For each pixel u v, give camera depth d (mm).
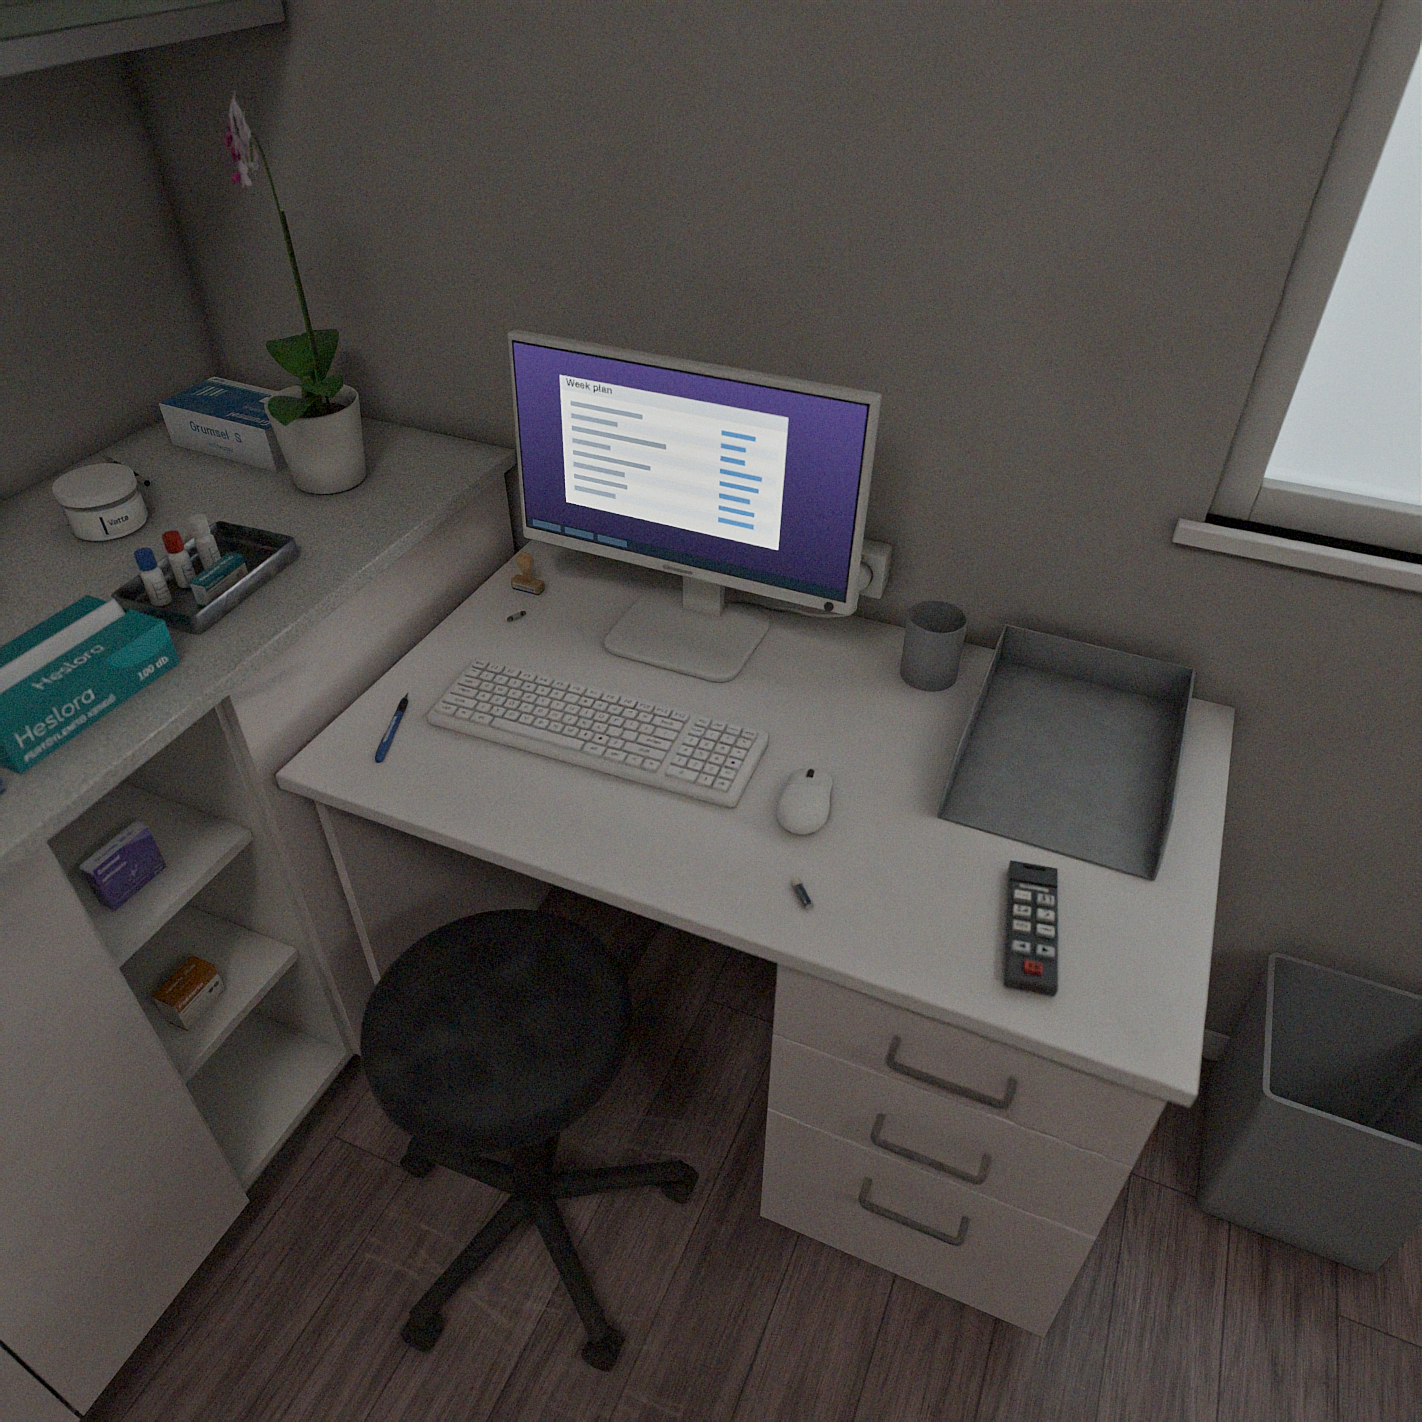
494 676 1481
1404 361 1194
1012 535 1454
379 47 1402
